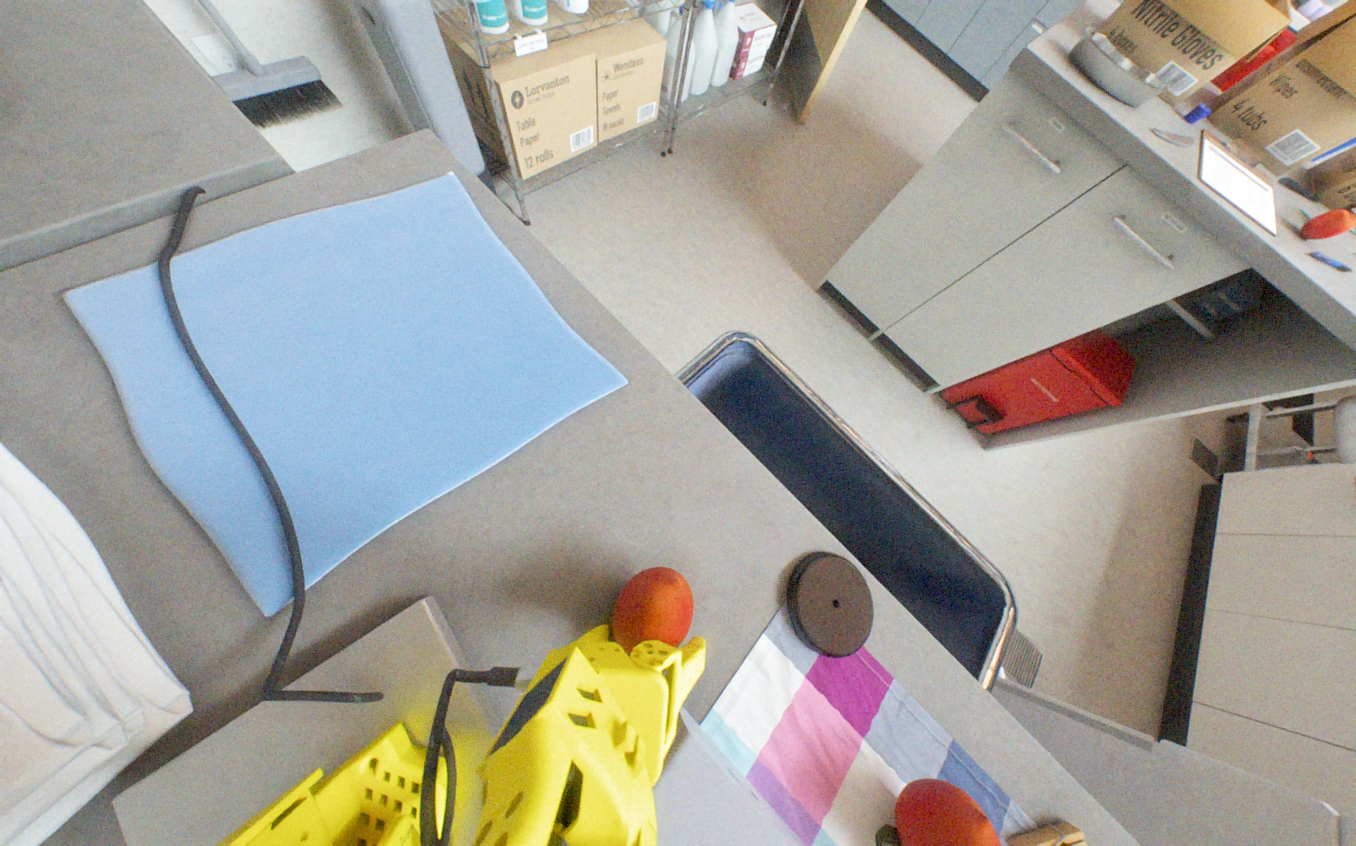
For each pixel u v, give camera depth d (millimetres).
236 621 213
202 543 220
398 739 193
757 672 266
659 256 1518
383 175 330
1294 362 912
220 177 298
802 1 1625
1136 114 803
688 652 199
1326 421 2036
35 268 246
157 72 312
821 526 315
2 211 253
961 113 2532
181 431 231
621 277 1440
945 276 1219
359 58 1034
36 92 284
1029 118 866
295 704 196
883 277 1370
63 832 175
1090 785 401
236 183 307
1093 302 1001
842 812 250
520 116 1115
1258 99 841
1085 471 1675
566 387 298
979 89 2599
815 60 1869
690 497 298
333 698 194
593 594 259
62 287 246
